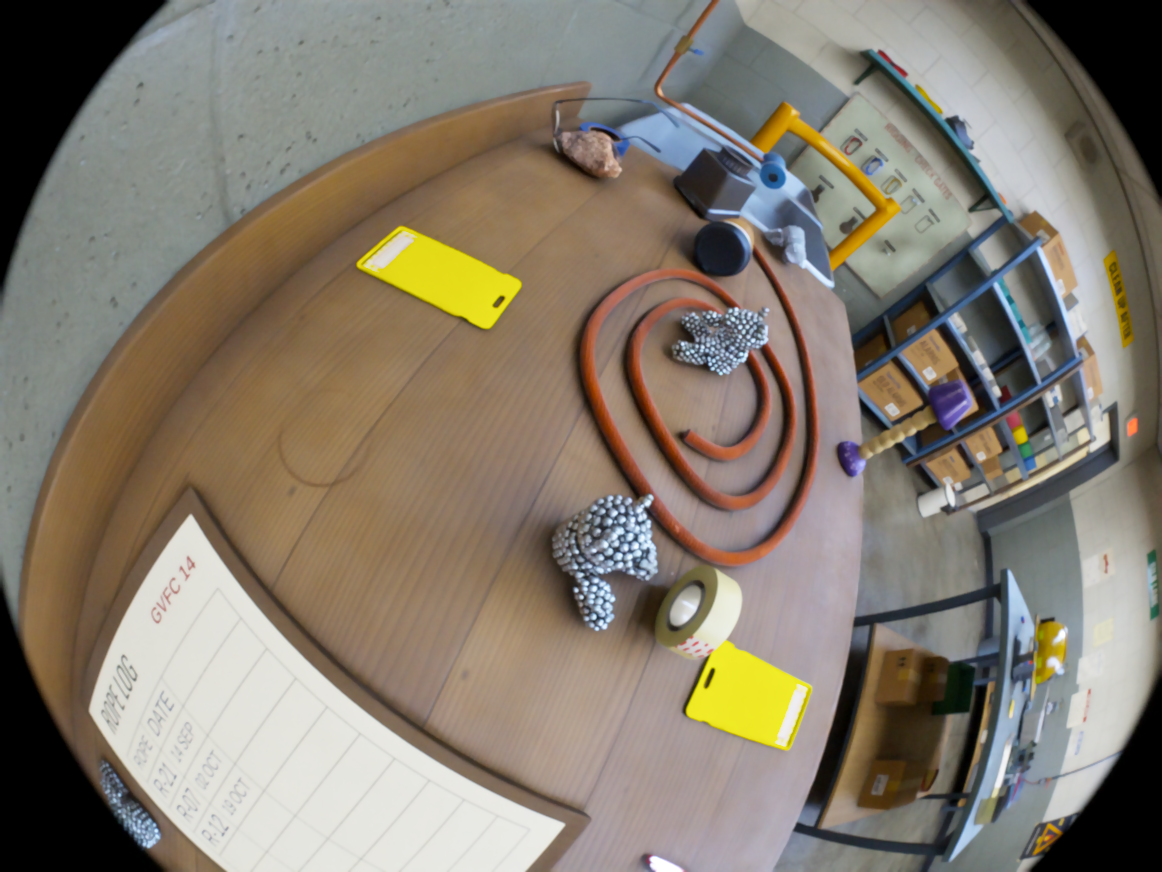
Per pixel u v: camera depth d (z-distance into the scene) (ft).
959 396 0.840
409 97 0.712
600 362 0.982
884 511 6.369
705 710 0.701
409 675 0.542
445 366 0.808
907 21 1.756
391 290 0.825
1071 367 3.347
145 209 0.227
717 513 0.939
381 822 0.354
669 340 1.123
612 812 0.540
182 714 0.256
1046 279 2.975
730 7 2.131
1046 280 3.004
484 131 1.087
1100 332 2.801
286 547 0.535
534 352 0.915
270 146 0.440
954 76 2.064
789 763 0.713
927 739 3.797
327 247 0.793
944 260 4.851
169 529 0.391
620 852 0.492
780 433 1.168
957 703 4.252
